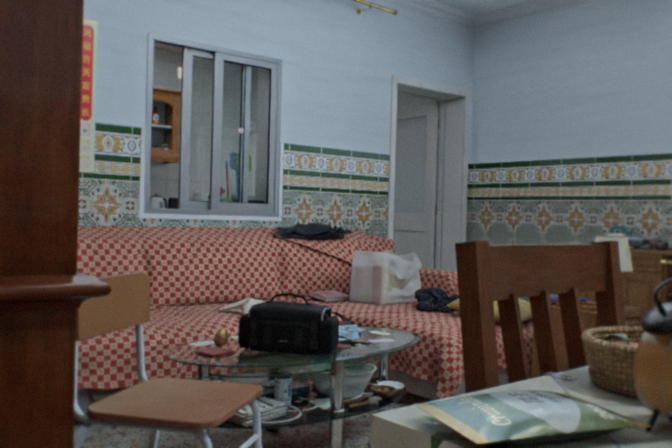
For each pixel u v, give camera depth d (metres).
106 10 3.824
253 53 4.450
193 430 1.620
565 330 1.115
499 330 3.430
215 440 2.825
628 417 0.660
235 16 4.356
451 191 5.901
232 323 3.370
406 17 5.335
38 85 0.749
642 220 4.667
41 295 0.730
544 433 0.602
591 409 0.644
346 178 4.972
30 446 0.753
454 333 3.257
